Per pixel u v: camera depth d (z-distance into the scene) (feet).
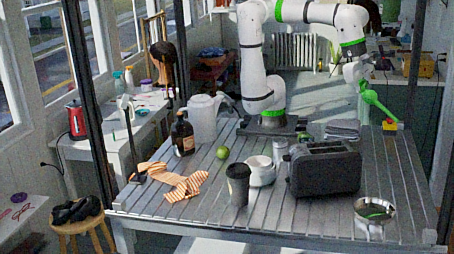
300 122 7.324
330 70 19.584
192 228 4.987
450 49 8.481
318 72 20.013
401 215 4.787
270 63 20.768
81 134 8.225
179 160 6.314
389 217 4.762
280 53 20.448
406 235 4.451
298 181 5.100
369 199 5.044
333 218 4.815
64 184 8.878
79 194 9.452
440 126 9.154
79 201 6.903
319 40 19.767
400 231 4.521
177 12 7.048
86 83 4.456
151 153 12.631
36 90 7.882
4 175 7.127
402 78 9.362
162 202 5.325
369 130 6.986
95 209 6.841
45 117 8.207
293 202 5.158
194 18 16.765
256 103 6.257
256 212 5.002
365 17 5.587
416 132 9.663
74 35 4.248
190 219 4.926
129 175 11.723
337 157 5.032
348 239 4.500
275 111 6.852
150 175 5.859
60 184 8.738
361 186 5.411
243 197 5.052
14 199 7.080
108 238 7.573
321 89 17.770
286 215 4.917
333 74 19.528
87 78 4.462
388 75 9.605
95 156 4.844
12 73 7.393
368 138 6.707
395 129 6.689
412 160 5.970
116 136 8.368
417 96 9.314
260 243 4.842
